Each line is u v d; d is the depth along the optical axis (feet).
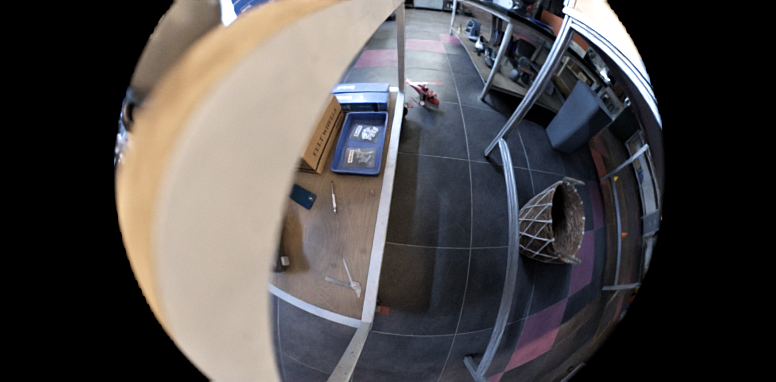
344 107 2.543
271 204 0.169
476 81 3.944
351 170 2.163
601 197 1.935
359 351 0.750
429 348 1.437
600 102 1.170
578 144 2.216
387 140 2.348
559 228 1.689
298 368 1.038
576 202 1.379
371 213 1.912
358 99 2.446
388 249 2.274
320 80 0.241
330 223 1.878
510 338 1.201
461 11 10.144
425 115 3.345
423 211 2.494
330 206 1.973
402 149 2.999
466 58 4.661
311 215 1.929
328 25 0.202
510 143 2.949
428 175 2.749
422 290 1.958
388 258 2.214
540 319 1.194
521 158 2.776
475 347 1.297
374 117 2.473
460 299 1.820
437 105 3.215
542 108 3.511
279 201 0.185
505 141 2.149
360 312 1.384
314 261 1.670
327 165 2.232
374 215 1.900
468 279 1.955
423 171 2.786
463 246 2.199
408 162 2.877
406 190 2.660
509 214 1.756
